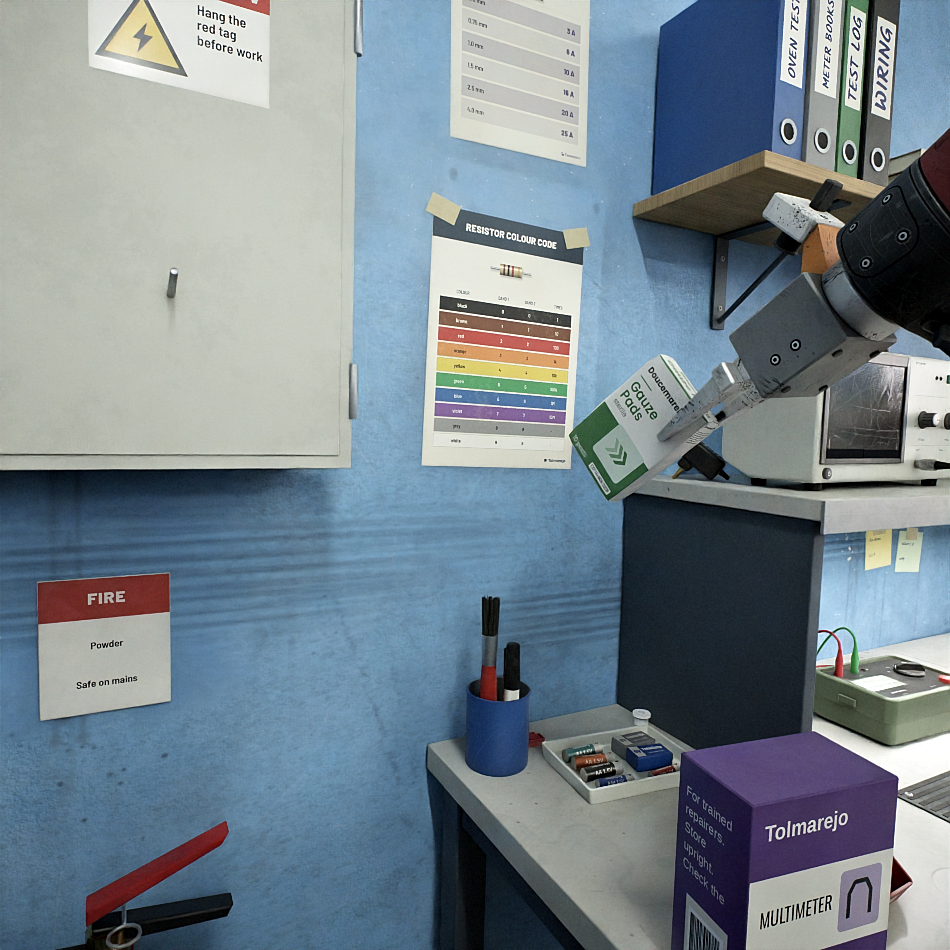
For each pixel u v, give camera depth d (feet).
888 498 2.294
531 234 2.704
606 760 2.469
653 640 2.866
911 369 2.631
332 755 2.488
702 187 2.576
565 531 2.902
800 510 2.218
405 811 2.647
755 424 2.565
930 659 3.825
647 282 3.005
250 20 1.799
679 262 3.083
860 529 2.234
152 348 1.752
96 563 2.082
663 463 1.717
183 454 1.807
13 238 1.597
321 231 1.930
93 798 2.129
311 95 1.888
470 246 2.583
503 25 2.576
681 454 1.720
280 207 1.873
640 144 2.928
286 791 2.418
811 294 1.298
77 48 1.627
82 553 2.063
